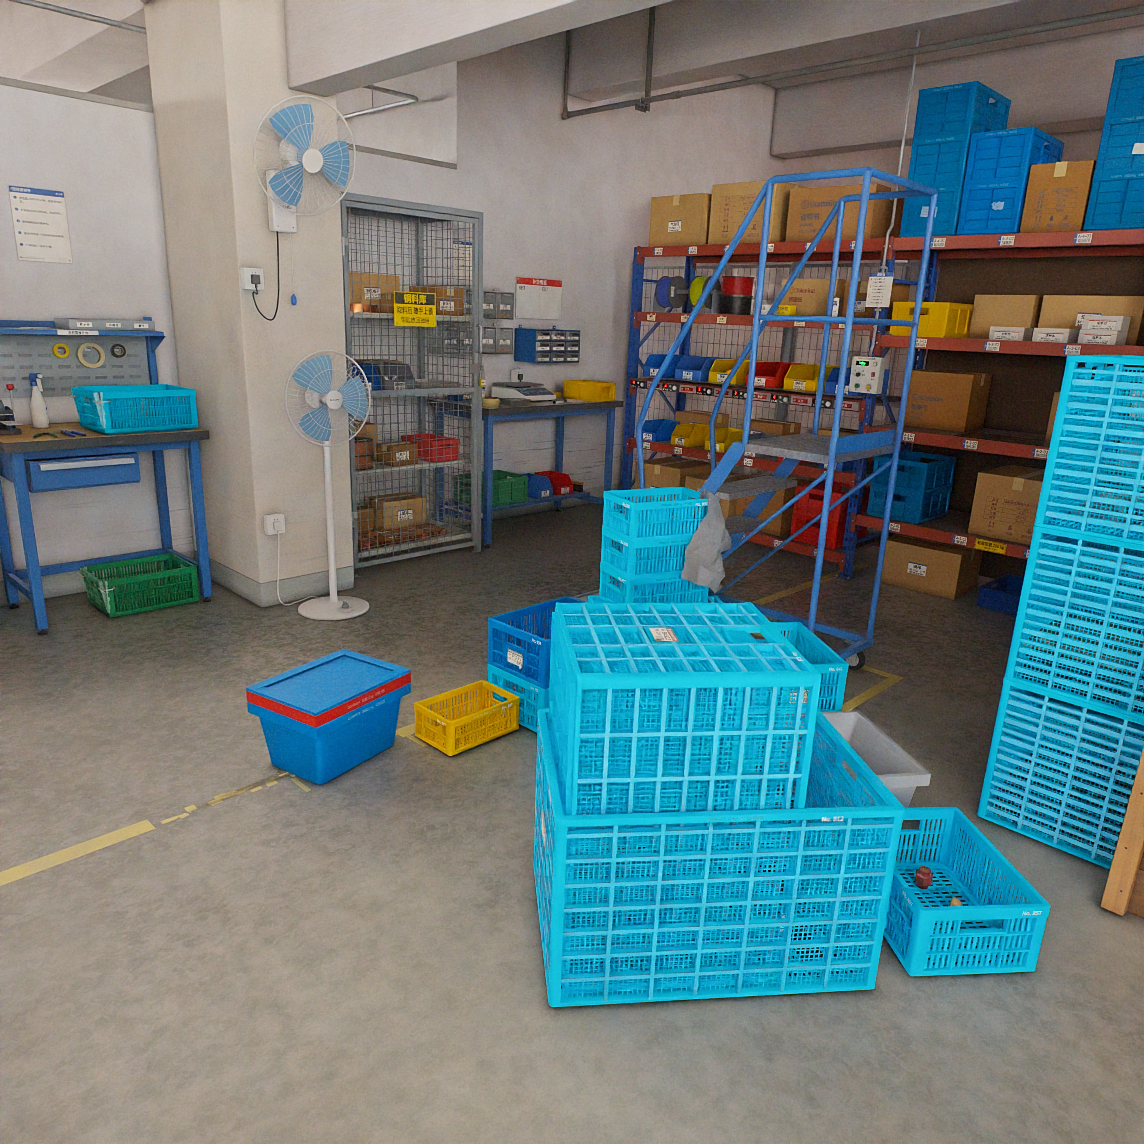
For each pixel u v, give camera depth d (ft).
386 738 9.092
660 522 8.528
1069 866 7.609
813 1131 5.001
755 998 5.973
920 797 8.641
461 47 9.679
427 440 15.845
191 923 6.478
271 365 12.535
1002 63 19.545
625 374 21.724
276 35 11.545
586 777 5.420
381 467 15.173
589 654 5.690
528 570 15.840
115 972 5.976
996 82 19.697
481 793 8.395
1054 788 8.160
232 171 11.541
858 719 8.776
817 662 9.595
